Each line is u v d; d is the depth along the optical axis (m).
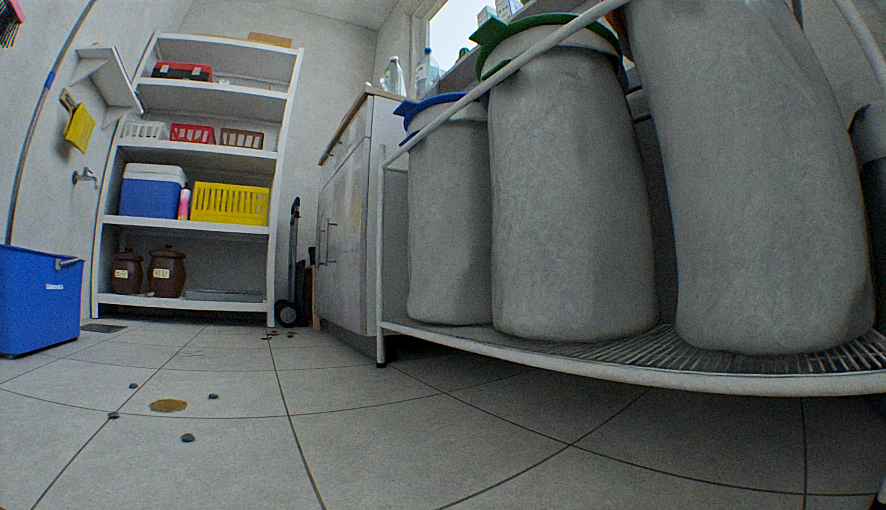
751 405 0.290
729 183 0.206
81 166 0.763
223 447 0.293
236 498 0.203
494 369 0.758
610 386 0.538
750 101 0.178
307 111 1.970
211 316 1.524
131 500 0.135
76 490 0.100
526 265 0.427
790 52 0.142
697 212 0.250
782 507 0.093
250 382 0.568
